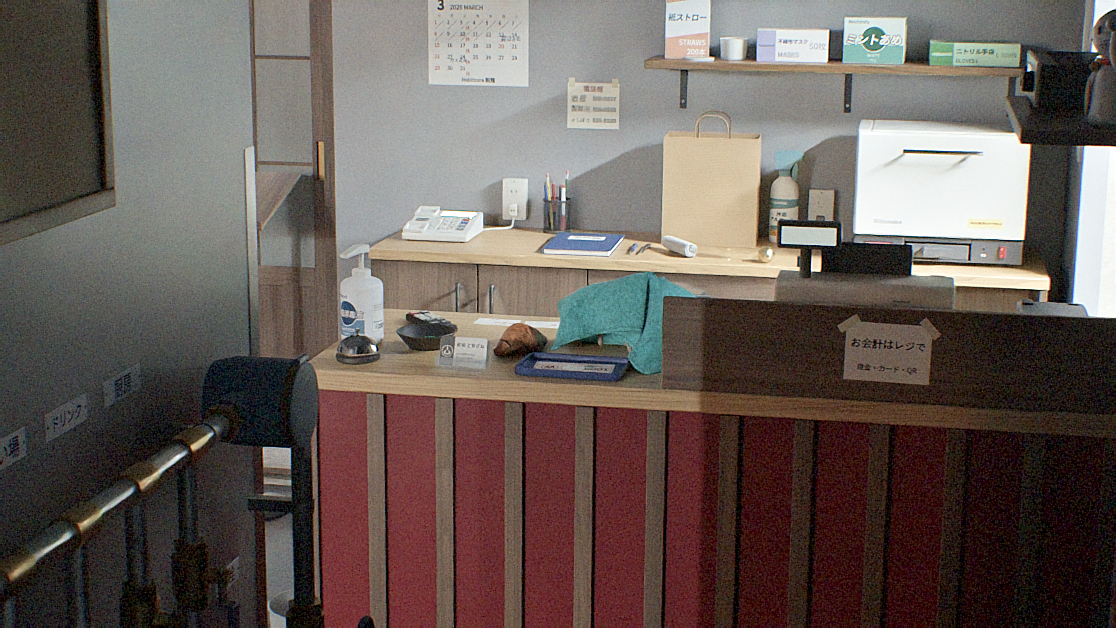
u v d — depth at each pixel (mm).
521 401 3288
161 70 1943
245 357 2060
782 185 4960
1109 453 3095
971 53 4711
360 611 3456
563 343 3502
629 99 5097
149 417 1958
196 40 2033
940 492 3179
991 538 3178
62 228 1735
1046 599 3181
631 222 5171
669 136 5040
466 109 5199
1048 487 3138
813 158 5028
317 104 5370
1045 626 3192
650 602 3322
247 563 2278
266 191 5178
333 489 3414
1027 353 3088
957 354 3113
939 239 4667
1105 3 4342
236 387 2023
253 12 5356
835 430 3193
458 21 5147
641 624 3346
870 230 4686
